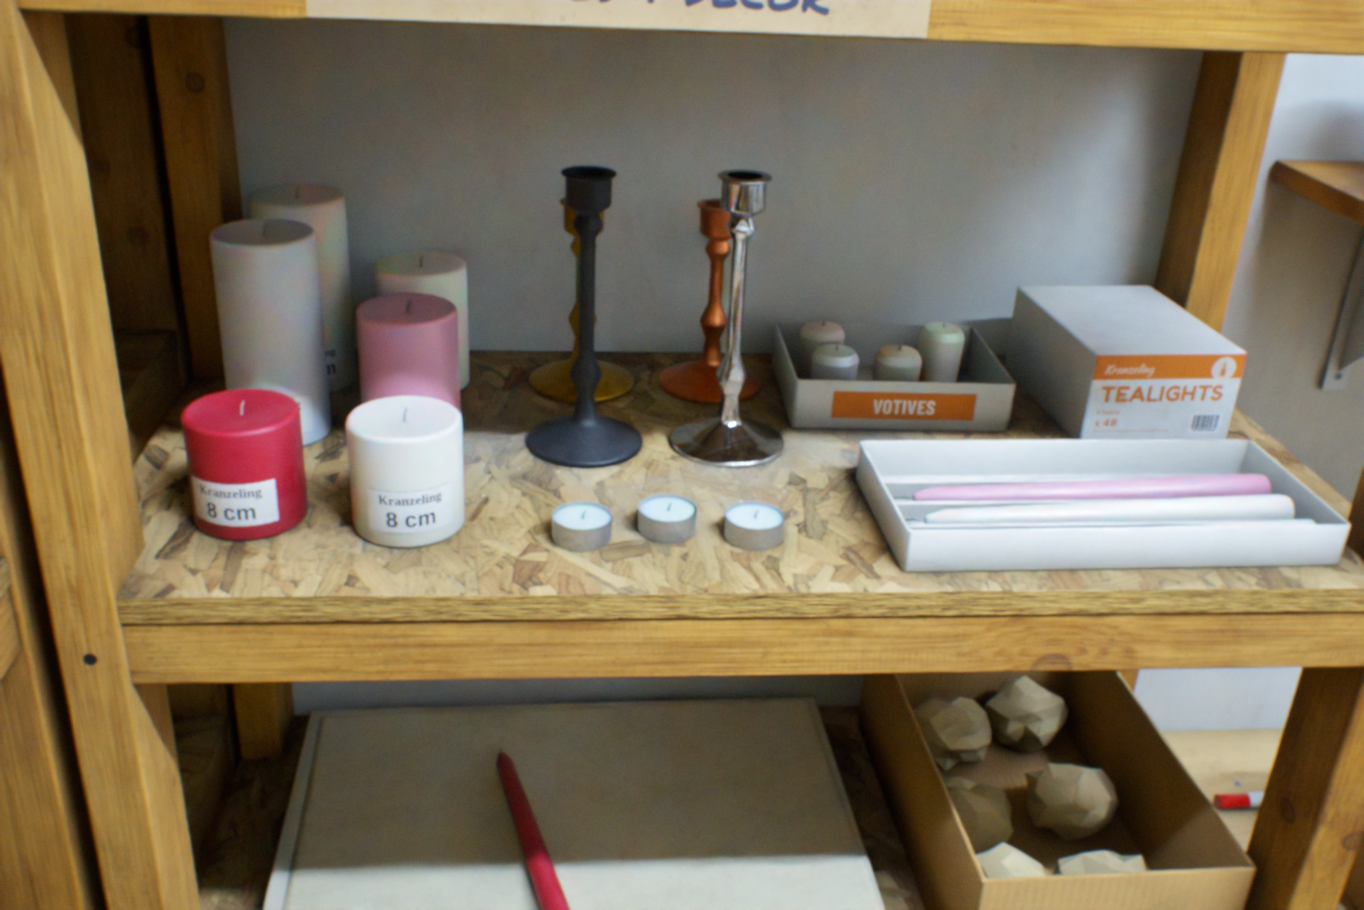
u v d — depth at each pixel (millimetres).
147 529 809
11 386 675
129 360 976
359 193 1048
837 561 811
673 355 1118
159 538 799
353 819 1080
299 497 815
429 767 1143
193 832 1099
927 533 790
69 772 805
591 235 875
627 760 1163
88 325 693
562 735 1192
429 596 755
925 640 802
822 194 1082
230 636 757
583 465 911
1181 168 1087
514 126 1036
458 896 1007
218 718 1198
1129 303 1063
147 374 965
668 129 1047
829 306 1126
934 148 1073
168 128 947
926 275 1121
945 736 1190
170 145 952
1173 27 651
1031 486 872
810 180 1076
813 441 971
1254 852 972
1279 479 898
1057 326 1017
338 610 754
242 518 792
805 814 1110
